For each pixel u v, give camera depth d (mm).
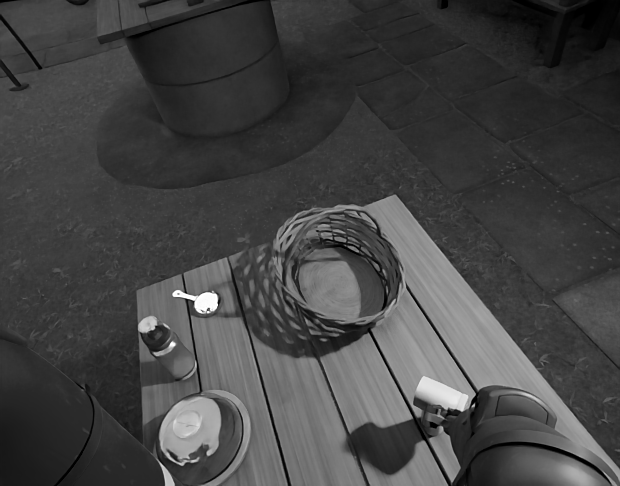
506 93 2856
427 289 1031
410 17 3926
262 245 1228
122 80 4072
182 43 2652
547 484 284
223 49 2731
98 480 298
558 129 2517
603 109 2567
